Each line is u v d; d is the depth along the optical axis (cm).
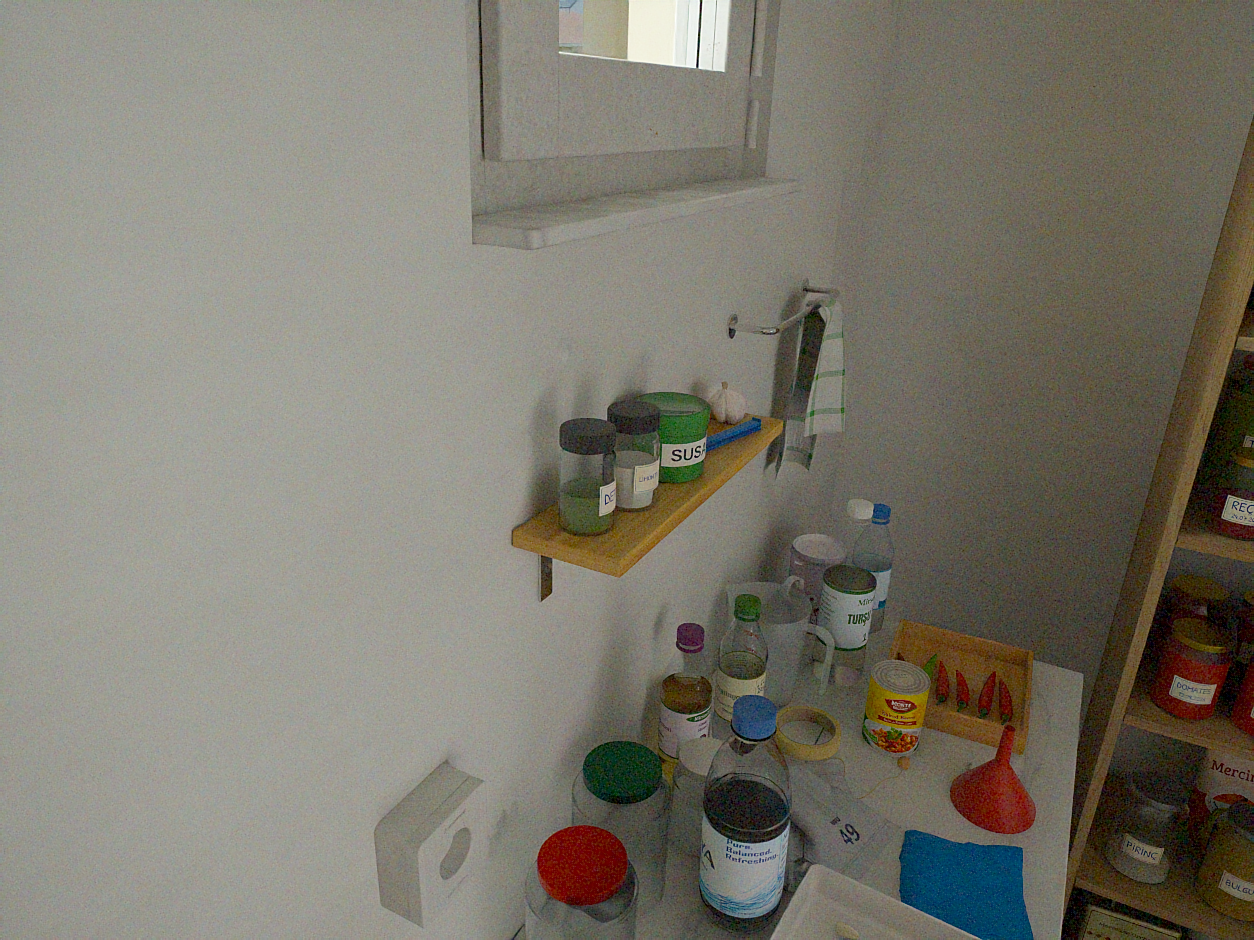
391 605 62.6
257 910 56.9
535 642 82.7
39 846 42.5
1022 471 166.4
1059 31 142.0
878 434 177.1
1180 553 158.1
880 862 101.8
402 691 65.8
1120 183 144.7
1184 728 135.5
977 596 178.2
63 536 40.5
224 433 47.1
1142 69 138.5
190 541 46.6
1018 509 169.0
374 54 50.9
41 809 42.2
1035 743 121.9
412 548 63.4
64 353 38.8
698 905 95.5
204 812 51.3
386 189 53.9
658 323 92.3
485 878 83.5
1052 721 126.5
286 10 45.2
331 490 55.0
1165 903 146.8
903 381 171.5
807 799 108.4
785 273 126.5
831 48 124.1
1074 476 162.4
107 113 38.3
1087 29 140.2
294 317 49.7
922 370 169.1
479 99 64.4
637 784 88.9
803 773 112.8
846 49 130.4
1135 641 133.5
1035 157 149.1
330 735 59.7
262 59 44.5
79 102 37.2
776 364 131.6
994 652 138.7
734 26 96.0
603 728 101.5
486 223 62.4
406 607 64.2
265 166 46.0
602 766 91.1
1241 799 151.2
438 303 60.4
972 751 120.0
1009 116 149.0
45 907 43.5
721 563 127.8
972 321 162.1
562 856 80.1
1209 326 128.4
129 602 44.1
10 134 35.2
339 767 61.2
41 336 37.8
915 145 157.2
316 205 49.4
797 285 132.8
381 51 51.3
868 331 171.5
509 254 66.5
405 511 61.8
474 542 70.3
